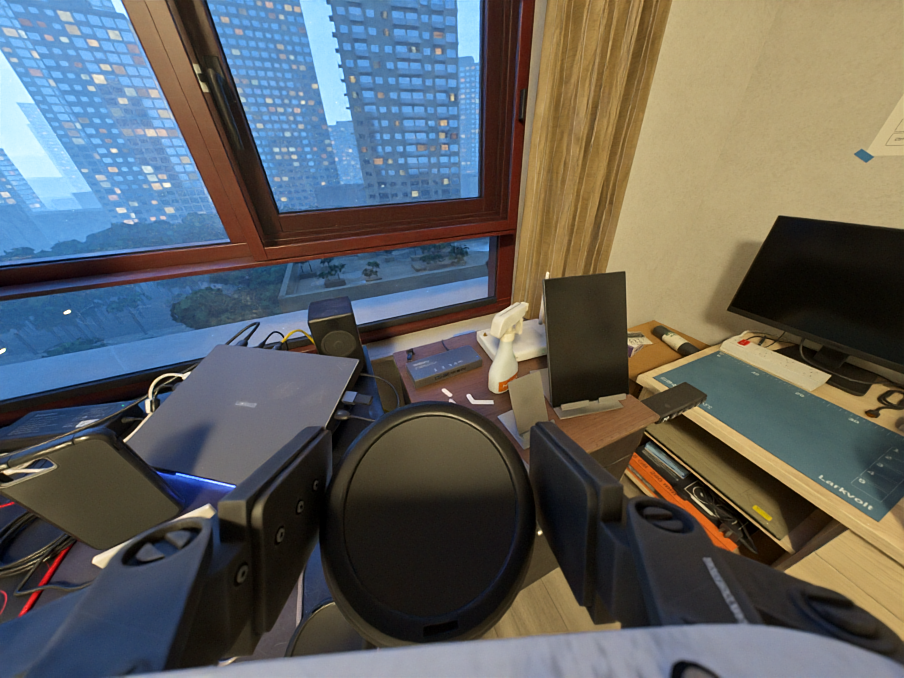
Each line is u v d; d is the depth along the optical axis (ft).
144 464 1.092
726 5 2.576
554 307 1.705
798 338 3.208
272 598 0.193
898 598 1.626
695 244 3.920
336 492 0.250
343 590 0.210
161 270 2.014
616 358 1.818
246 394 1.540
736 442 2.162
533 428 0.311
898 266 2.242
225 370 1.666
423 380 2.065
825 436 2.165
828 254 2.550
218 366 1.691
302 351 2.783
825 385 2.639
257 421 1.426
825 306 2.638
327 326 1.769
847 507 1.740
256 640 0.186
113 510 1.071
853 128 2.571
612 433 1.702
